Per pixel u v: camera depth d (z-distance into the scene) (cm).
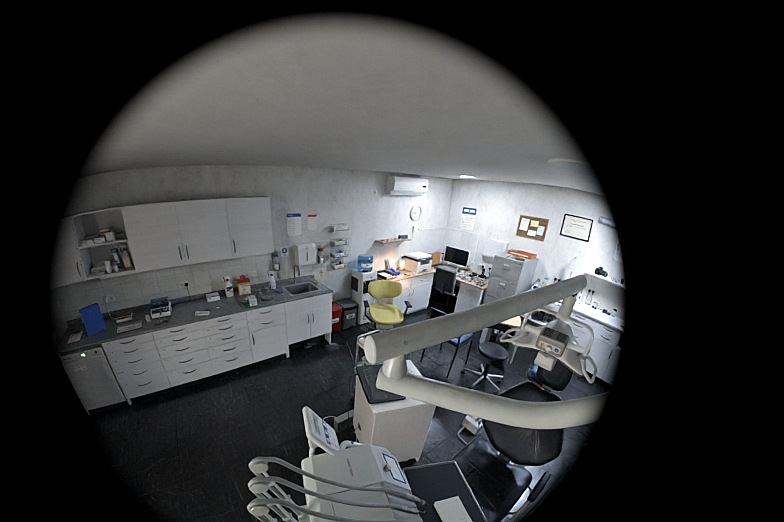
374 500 84.3
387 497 85.4
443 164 236.0
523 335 95.1
